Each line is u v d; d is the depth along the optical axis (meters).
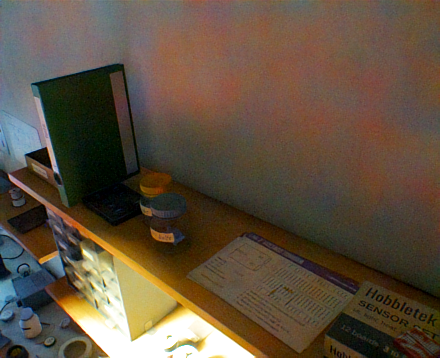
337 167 0.601
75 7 0.937
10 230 1.423
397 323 0.468
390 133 0.526
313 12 0.538
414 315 0.477
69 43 1.017
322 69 0.559
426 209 0.529
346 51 0.526
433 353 0.421
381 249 0.600
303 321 0.534
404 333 0.445
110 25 0.867
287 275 0.613
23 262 1.935
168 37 0.754
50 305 1.674
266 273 0.620
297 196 0.676
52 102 0.744
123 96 0.860
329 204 0.636
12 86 1.400
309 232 0.687
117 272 0.874
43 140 1.383
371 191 0.576
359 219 0.607
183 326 1.001
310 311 0.548
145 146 0.946
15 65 1.313
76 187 0.830
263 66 0.627
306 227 0.687
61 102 0.758
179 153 0.863
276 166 0.684
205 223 0.752
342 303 0.558
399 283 0.588
